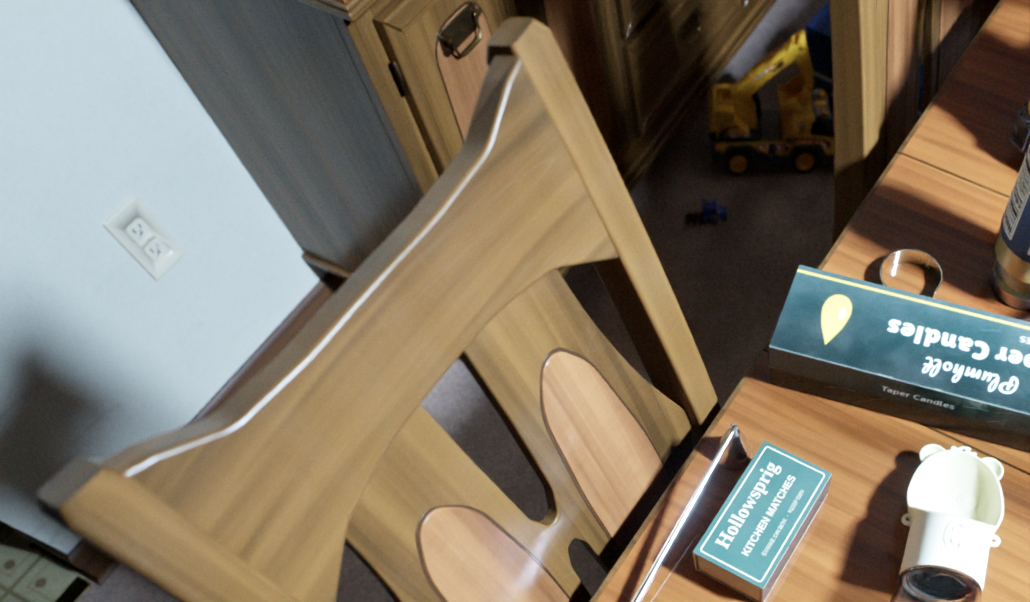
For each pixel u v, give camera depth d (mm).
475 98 1148
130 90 1147
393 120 1053
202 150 1274
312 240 1462
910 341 667
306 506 407
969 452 669
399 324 424
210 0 1016
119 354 1294
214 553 369
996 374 655
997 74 870
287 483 395
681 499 670
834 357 659
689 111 1688
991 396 647
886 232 784
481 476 520
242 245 1407
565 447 582
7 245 1093
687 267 1709
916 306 681
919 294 756
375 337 414
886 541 658
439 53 1056
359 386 415
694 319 1658
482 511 532
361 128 1095
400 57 999
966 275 765
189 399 1442
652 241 1735
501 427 1553
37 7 1013
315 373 392
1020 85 864
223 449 362
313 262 1519
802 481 637
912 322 674
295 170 1276
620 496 669
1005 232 692
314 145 1188
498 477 1512
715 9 1649
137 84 1151
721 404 1580
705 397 701
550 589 629
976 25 1031
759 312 1667
